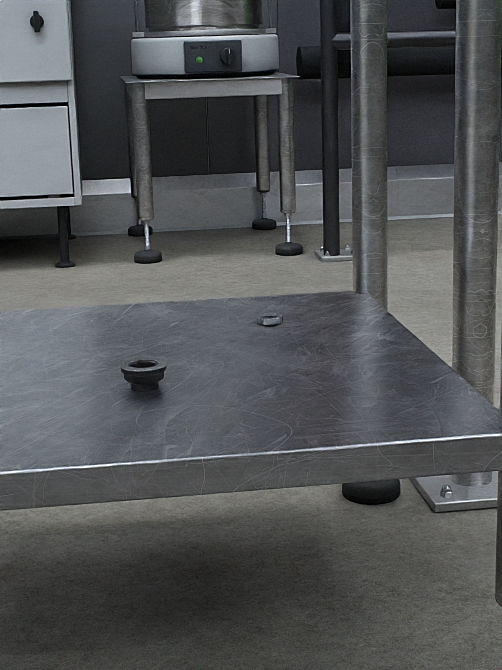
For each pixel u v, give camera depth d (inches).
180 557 49.55
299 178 134.71
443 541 50.31
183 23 113.33
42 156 109.68
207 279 105.97
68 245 113.90
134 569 48.56
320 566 48.32
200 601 45.63
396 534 51.16
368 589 46.19
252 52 113.92
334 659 41.10
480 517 52.65
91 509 54.90
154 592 46.49
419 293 97.75
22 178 109.91
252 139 134.07
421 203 136.59
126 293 101.19
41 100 108.47
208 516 53.70
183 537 51.52
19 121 108.63
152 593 46.41
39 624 44.20
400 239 123.23
